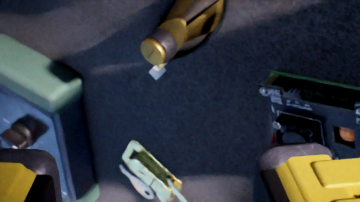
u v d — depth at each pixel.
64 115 0.508
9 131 0.545
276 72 0.366
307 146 0.113
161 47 0.364
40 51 0.524
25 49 0.524
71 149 0.536
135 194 0.566
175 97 0.445
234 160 0.445
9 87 0.516
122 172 0.558
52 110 0.494
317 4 0.324
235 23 0.368
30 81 0.497
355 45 0.324
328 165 0.108
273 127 0.375
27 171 0.109
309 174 0.107
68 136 0.524
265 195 0.107
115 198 0.596
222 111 0.422
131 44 0.442
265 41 0.361
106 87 0.494
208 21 0.365
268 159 0.111
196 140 0.460
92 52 0.477
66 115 0.510
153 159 0.508
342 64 0.337
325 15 0.325
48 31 0.499
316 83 0.350
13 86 0.510
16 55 0.518
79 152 0.548
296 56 0.353
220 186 0.475
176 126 0.465
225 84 0.404
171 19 0.362
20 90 0.506
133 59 0.450
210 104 0.426
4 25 0.536
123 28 0.437
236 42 0.376
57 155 0.536
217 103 0.420
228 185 0.468
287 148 0.112
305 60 0.351
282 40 0.353
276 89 0.355
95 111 0.525
